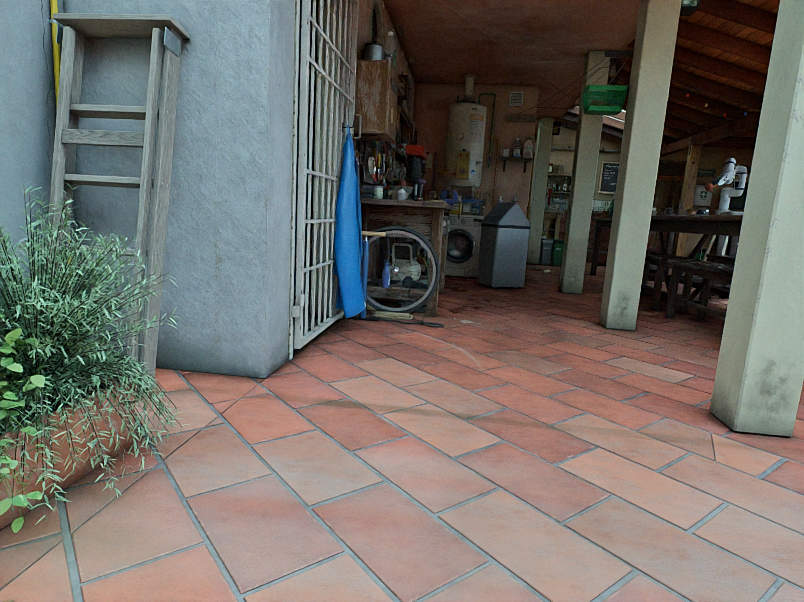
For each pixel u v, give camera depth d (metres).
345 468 1.361
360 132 2.990
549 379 2.233
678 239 8.826
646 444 1.623
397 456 1.445
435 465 1.406
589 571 1.013
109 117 1.857
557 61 4.974
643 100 3.137
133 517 1.101
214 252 1.971
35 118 1.808
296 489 1.246
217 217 1.946
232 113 1.872
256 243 1.943
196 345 2.047
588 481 1.370
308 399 1.835
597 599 0.943
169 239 1.986
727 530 1.180
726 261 4.844
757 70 5.916
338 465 1.375
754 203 1.741
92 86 1.925
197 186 1.936
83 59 1.912
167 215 1.829
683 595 0.964
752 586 0.997
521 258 5.051
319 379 2.067
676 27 3.048
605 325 3.403
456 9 3.869
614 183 10.963
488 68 5.345
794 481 1.435
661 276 4.199
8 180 1.722
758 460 1.555
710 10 4.778
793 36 1.597
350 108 2.964
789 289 1.658
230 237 1.952
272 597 0.898
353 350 2.513
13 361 1.071
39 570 0.931
